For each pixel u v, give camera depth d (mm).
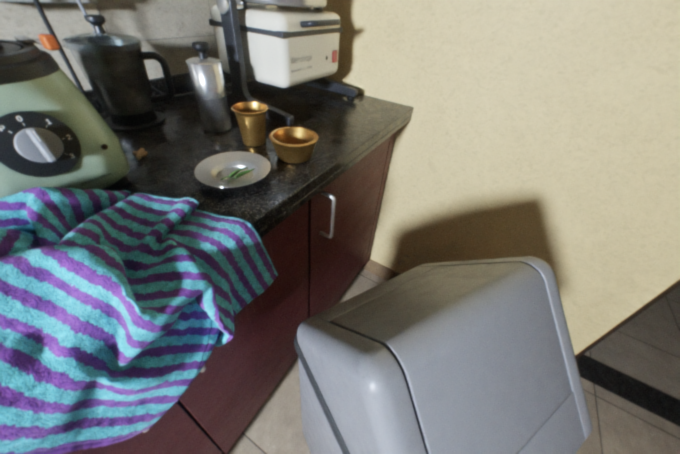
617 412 1027
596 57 638
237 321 550
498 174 881
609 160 721
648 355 1211
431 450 285
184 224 392
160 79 775
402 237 1226
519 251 977
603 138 705
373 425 277
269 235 531
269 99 858
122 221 373
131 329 276
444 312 333
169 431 495
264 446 878
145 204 406
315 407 544
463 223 1034
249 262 431
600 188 762
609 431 978
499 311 345
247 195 463
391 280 591
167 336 337
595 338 998
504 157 846
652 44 586
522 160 825
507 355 345
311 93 940
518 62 714
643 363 1181
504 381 339
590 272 890
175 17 759
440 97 852
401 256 1289
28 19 544
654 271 797
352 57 929
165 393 350
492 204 941
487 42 726
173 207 396
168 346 337
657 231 746
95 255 279
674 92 604
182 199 404
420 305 377
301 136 595
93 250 281
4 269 246
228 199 451
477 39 733
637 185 718
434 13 752
